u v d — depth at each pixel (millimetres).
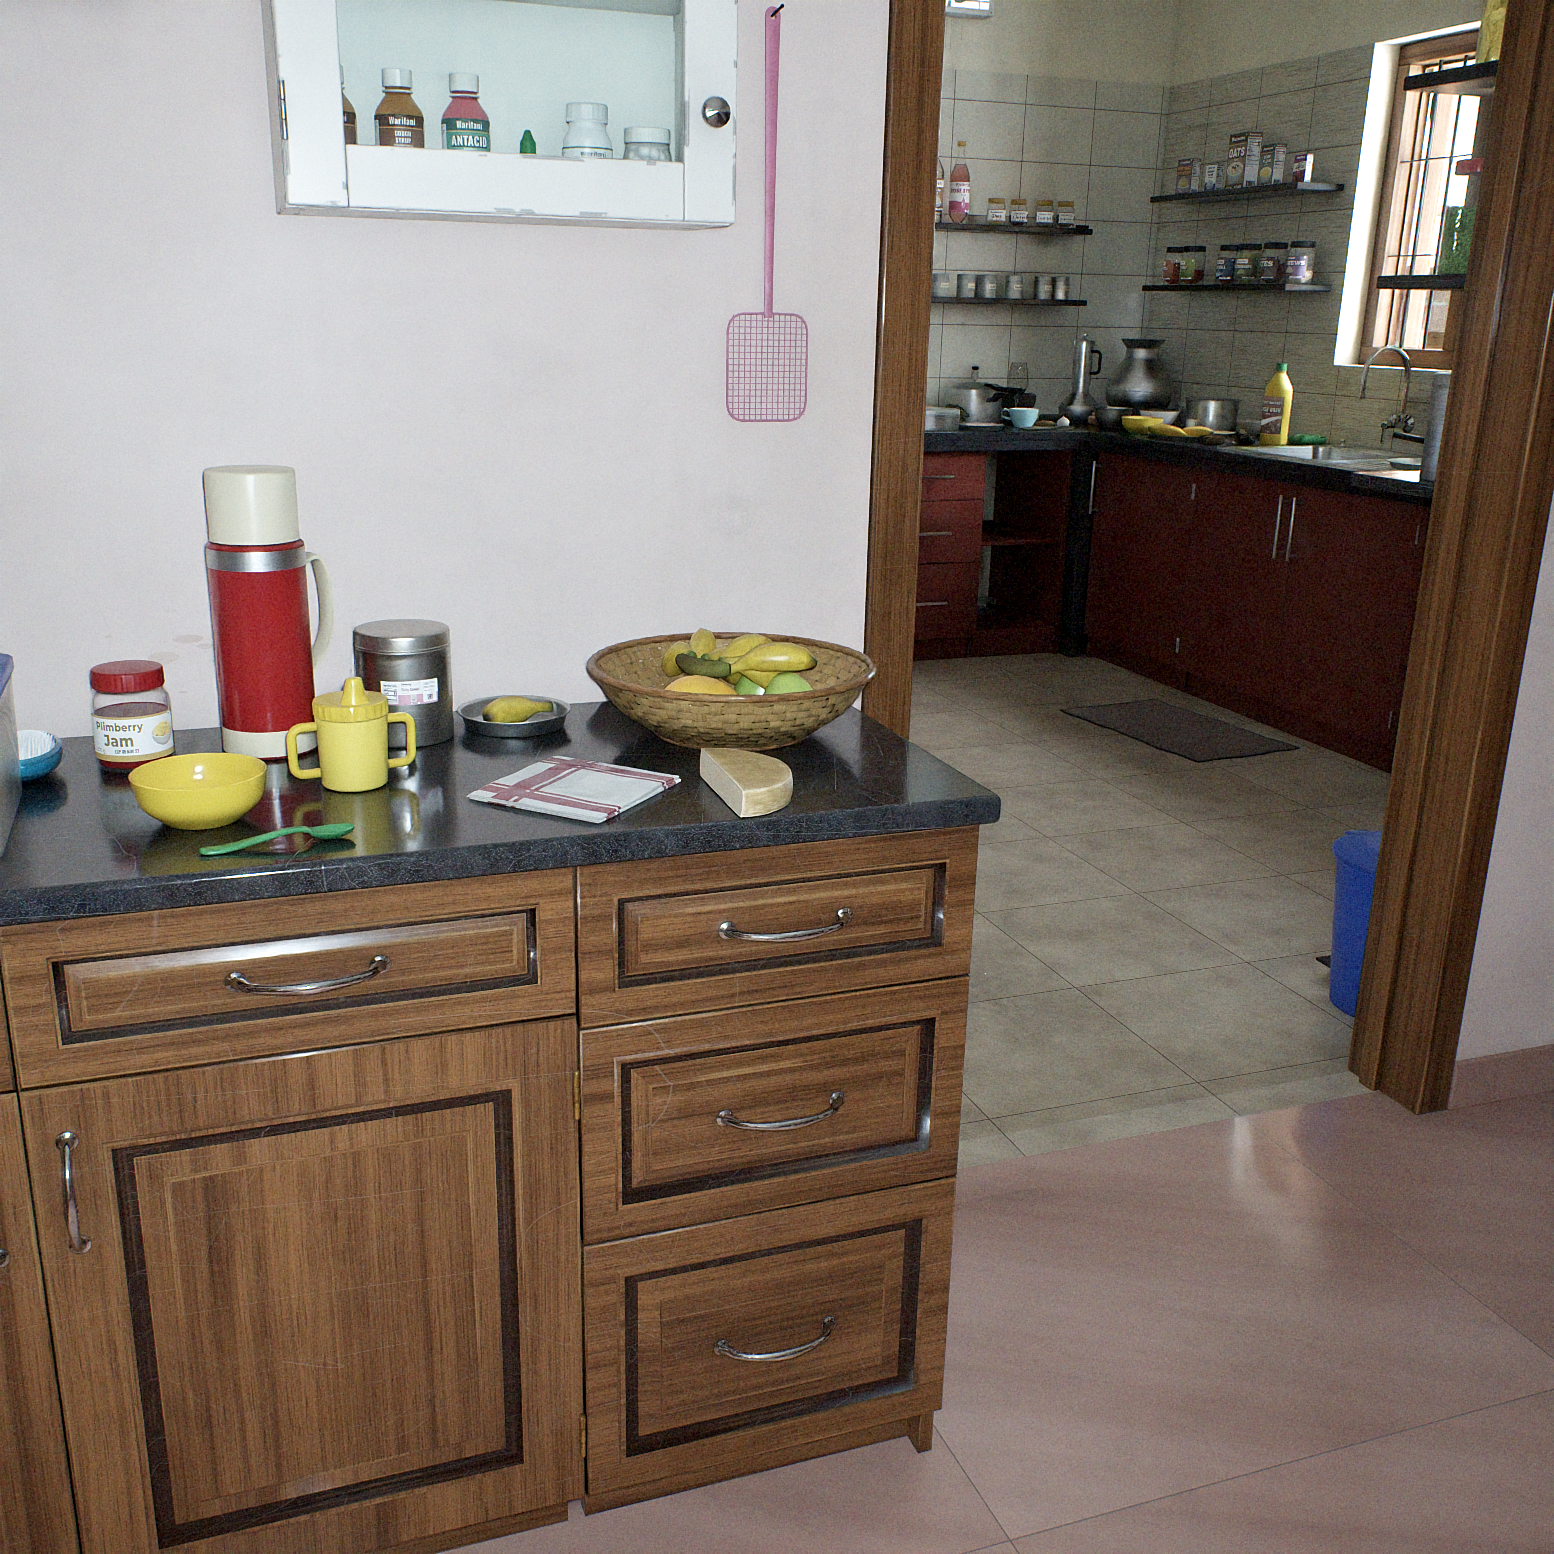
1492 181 2218
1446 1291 2068
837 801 1465
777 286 1765
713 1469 1695
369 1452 1479
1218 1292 2054
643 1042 1451
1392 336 5221
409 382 1657
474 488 1713
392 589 1714
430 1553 1597
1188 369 6008
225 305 1574
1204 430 5241
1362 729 4438
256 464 1628
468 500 1715
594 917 1396
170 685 1662
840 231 1772
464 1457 1525
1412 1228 2209
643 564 1806
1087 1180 2312
